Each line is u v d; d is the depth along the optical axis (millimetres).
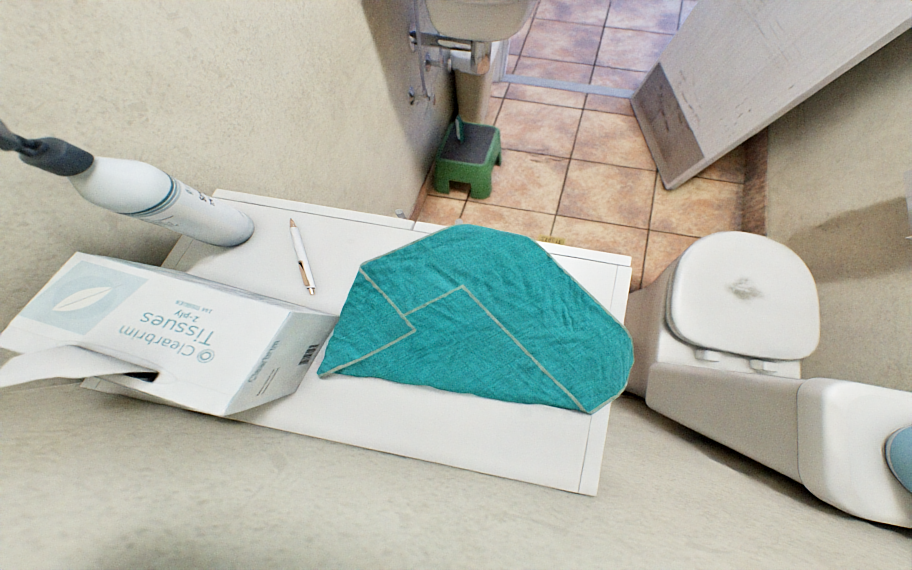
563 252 318
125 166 210
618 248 1192
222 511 160
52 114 223
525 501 226
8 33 195
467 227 329
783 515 285
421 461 259
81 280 221
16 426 202
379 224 330
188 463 196
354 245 320
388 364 275
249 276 309
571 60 1512
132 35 252
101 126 251
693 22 1019
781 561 209
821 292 866
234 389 197
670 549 199
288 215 331
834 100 1007
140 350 205
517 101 1431
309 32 427
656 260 1176
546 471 254
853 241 828
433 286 303
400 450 259
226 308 214
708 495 300
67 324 210
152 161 293
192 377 199
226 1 313
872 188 822
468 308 296
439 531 176
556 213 1244
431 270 308
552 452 259
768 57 810
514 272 308
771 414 378
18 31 199
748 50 858
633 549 192
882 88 875
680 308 666
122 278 221
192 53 297
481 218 1236
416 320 291
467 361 279
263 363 209
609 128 1378
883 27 600
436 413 268
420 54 694
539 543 181
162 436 223
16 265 229
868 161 852
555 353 283
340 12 473
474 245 318
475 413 268
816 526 275
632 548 193
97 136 250
